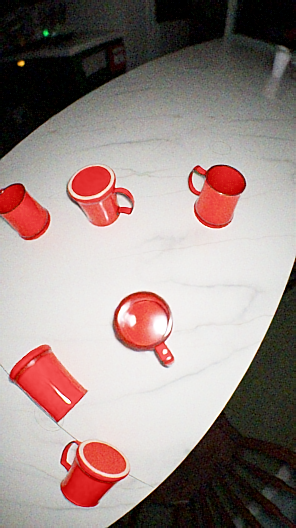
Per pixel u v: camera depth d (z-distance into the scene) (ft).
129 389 1.025
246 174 1.628
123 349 1.123
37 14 4.652
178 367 1.069
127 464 0.739
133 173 1.660
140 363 1.087
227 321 1.163
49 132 2.013
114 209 1.374
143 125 1.946
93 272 1.325
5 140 6.953
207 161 1.696
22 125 7.307
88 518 0.588
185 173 1.641
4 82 6.752
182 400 0.987
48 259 1.374
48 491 0.678
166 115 2.017
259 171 1.643
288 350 3.567
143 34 5.202
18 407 0.953
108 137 1.886
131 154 1.760
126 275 1.309
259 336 1.110
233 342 1.109
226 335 1.129
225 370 1.044
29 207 1.242
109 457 0.757
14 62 5.256
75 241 1.423
